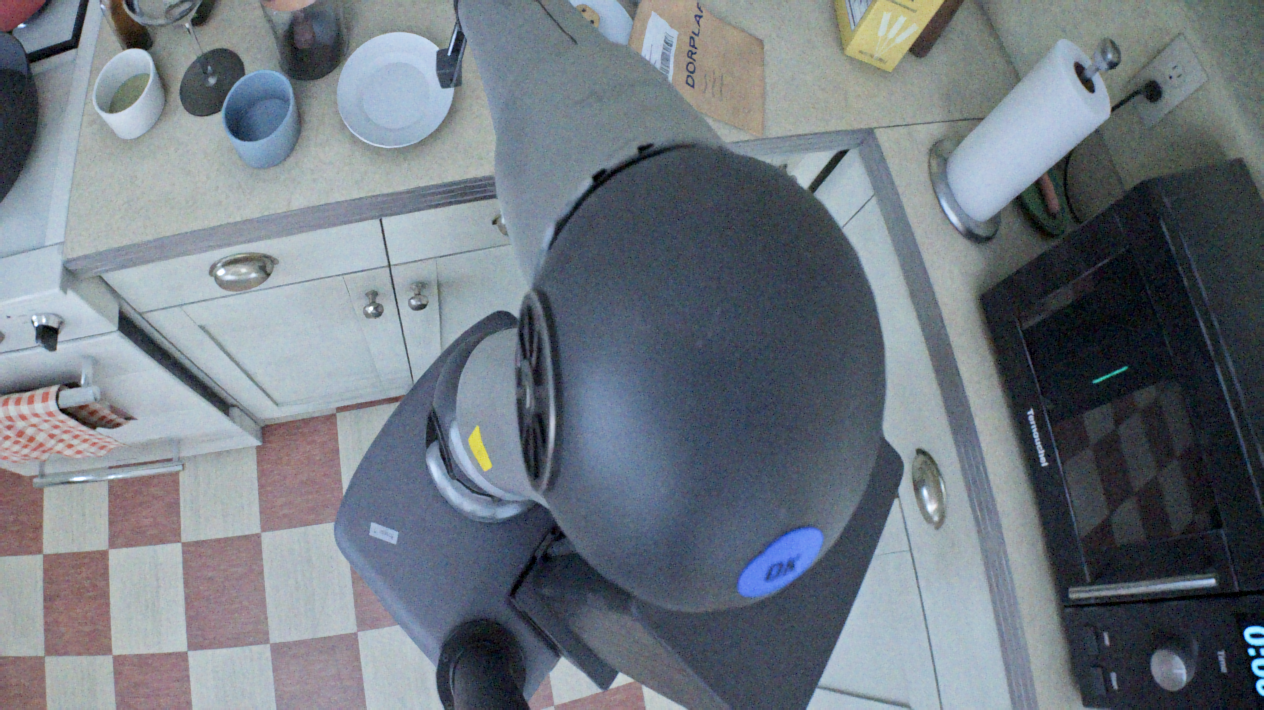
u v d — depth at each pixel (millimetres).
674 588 115
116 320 729
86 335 721
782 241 106
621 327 111
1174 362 355
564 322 123
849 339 101
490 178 656
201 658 1239
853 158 791
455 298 998
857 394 101
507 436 210
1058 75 480
